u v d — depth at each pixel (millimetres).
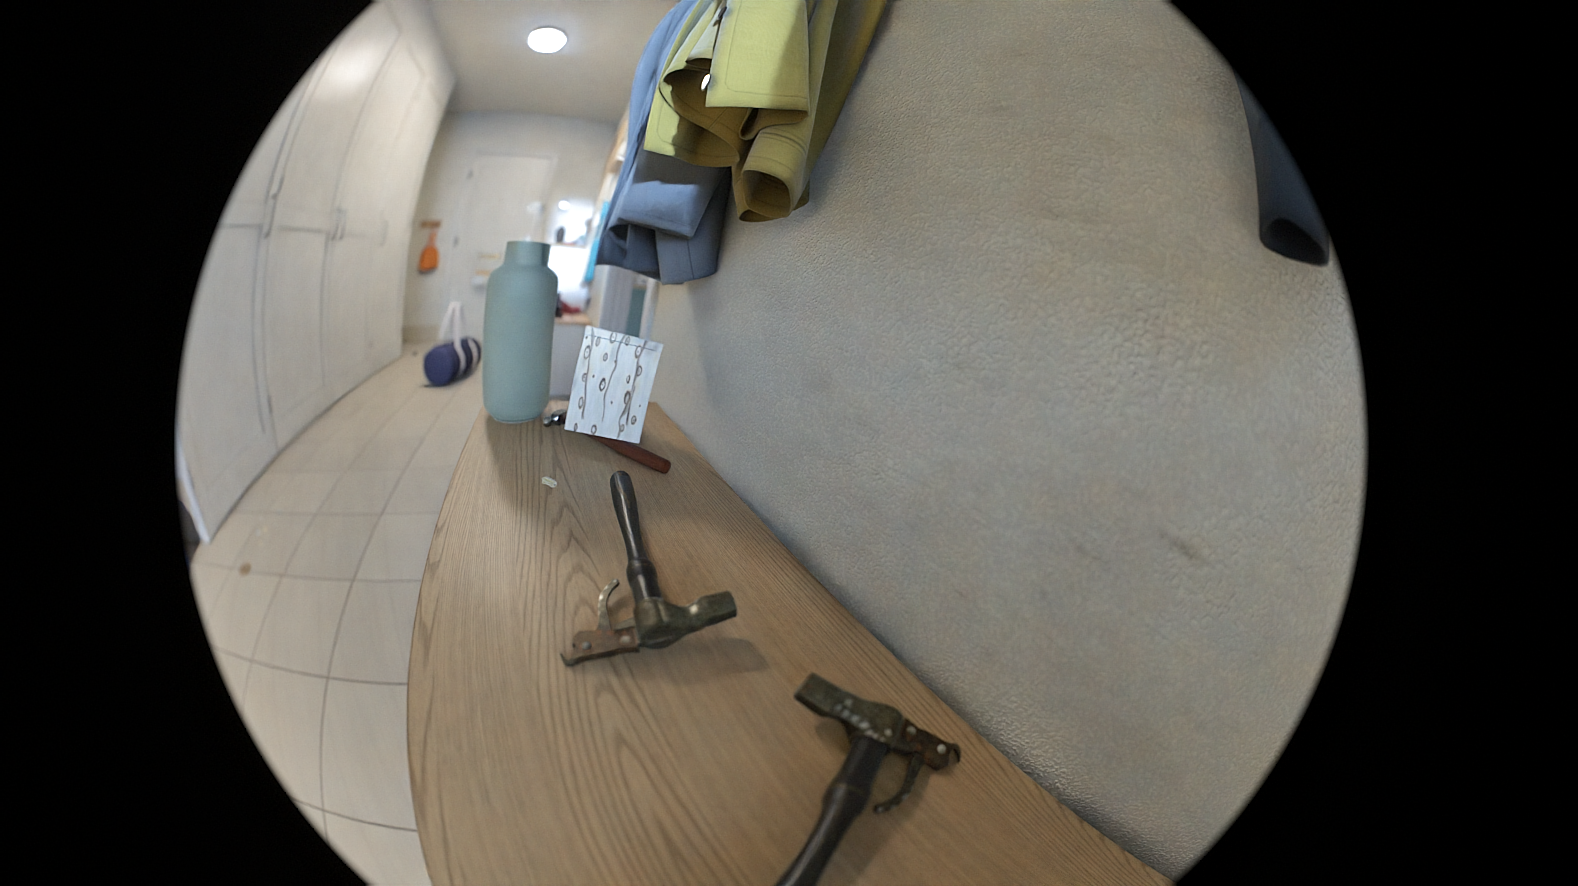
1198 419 105
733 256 519
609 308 1621
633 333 1896
